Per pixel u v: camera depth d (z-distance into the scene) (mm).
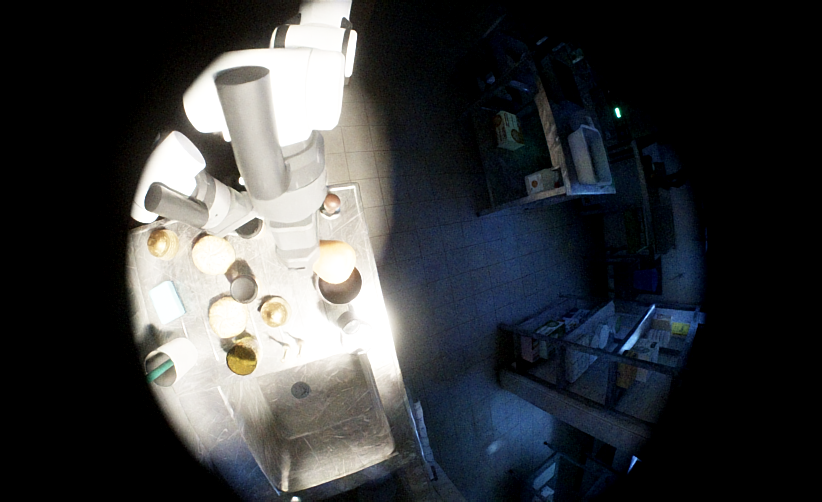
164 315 409
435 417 1773
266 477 528
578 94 1103
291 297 582
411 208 1658
